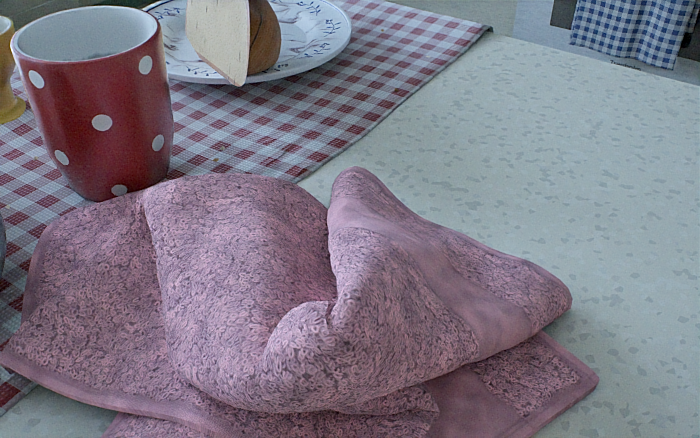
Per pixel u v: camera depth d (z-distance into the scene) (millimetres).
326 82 553
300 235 337
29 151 476
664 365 332
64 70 363
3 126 498
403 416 293
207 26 542
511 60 587
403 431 282
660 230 411
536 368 325
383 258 276
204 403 278
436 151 477
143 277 331
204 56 555
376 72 566
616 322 354
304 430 284
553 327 351
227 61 502
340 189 362
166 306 296
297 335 236
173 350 281
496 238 405
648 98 536
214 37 527
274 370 238
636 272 383
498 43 613
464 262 346
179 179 341
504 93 542
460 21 636
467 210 426
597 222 417
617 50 1617
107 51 438
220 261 294
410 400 293
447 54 591
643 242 403
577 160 469
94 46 435
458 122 507
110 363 306
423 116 514
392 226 328
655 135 494
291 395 240
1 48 470
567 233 409
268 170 457
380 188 382
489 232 410
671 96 539
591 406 314
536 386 317
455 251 349
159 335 310
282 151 474
